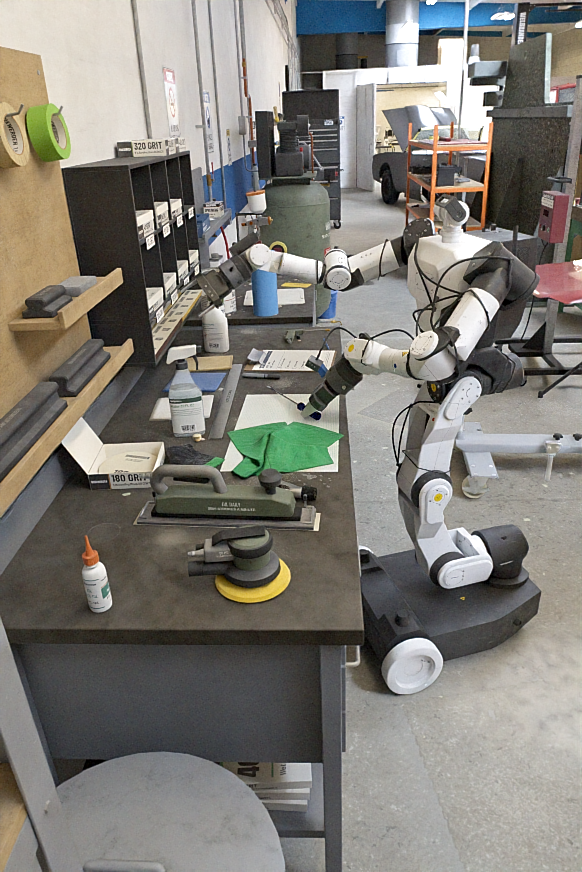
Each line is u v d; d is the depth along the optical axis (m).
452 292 1.704
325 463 1.661
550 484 3.235
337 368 1.818
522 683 2.117
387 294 6.800
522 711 2.017
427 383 1.999
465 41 7.727
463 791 1.785
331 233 10.550
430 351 1.543
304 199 5.005
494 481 3.284
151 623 1.157
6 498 1.099
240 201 5.344
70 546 1.381
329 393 1.845
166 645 1.244
